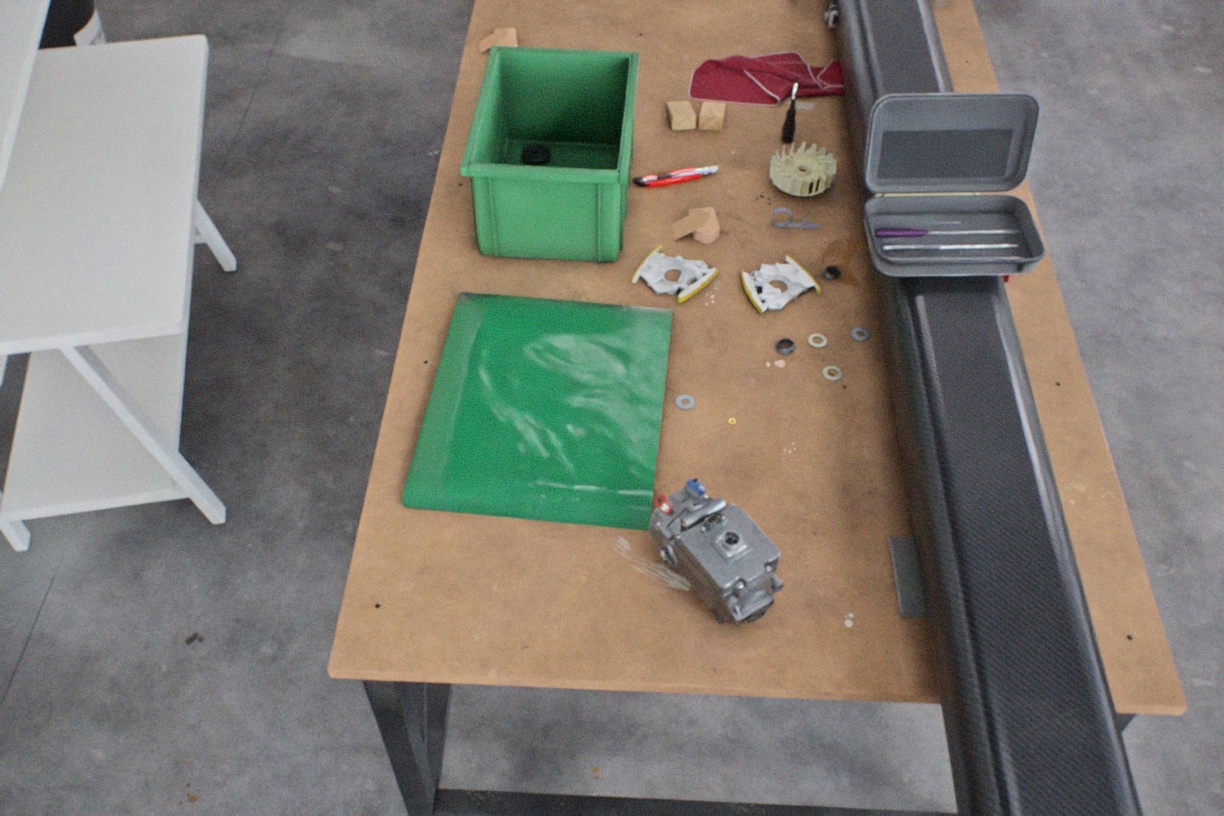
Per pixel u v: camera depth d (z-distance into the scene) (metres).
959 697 1.481
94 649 2.699
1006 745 1.409
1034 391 1.982
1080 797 1.366
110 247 2.483
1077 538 1.786
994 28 4.411
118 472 2.798
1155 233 3.642
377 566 1.756
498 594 1.723
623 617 1.697
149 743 2.549
